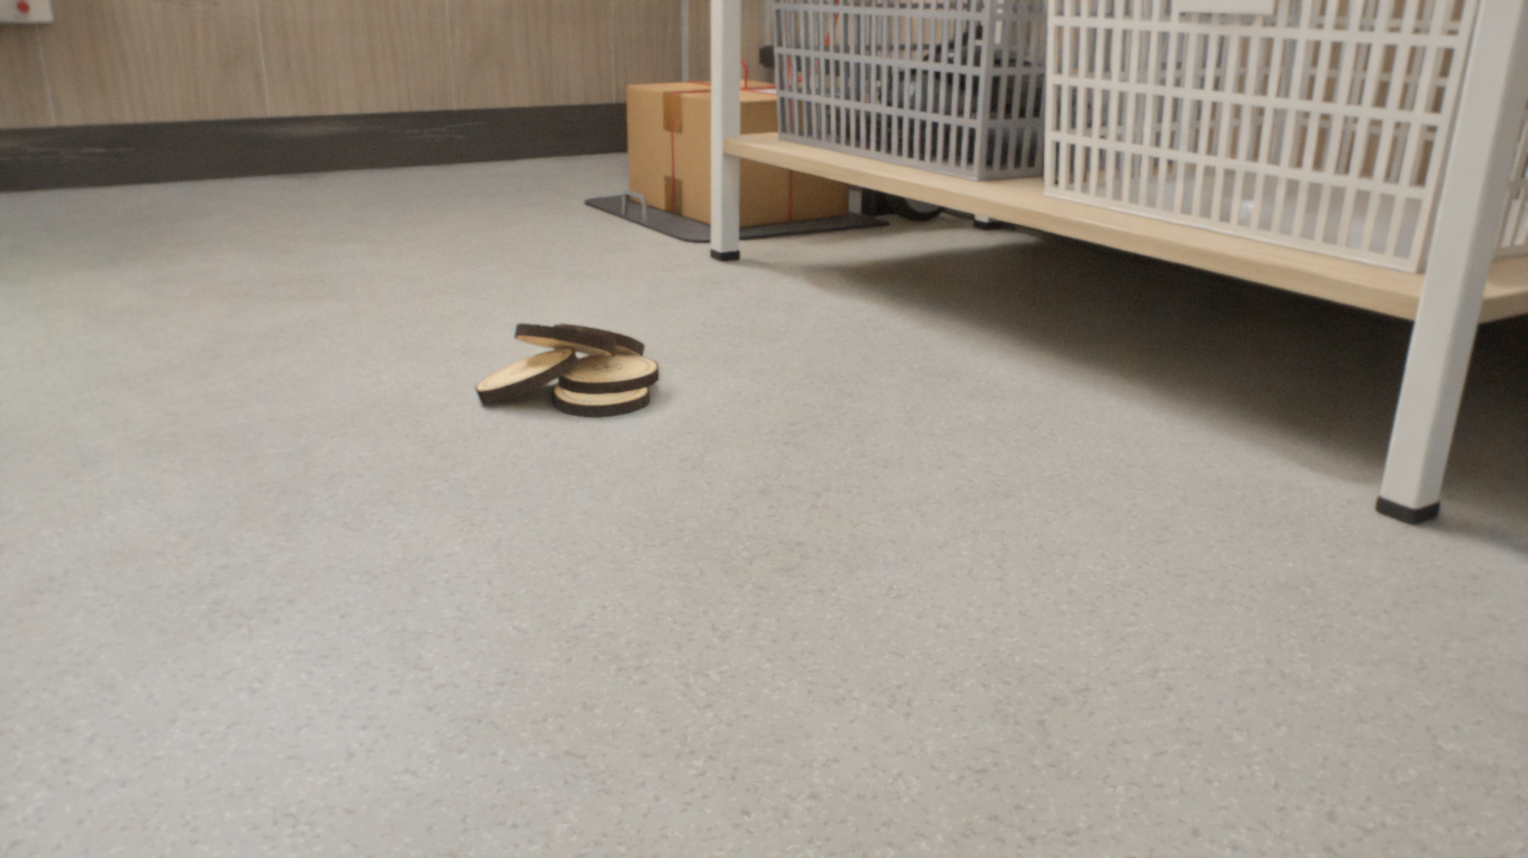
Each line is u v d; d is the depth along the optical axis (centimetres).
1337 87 113.9
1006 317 122.4
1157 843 48.1
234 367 103.3
